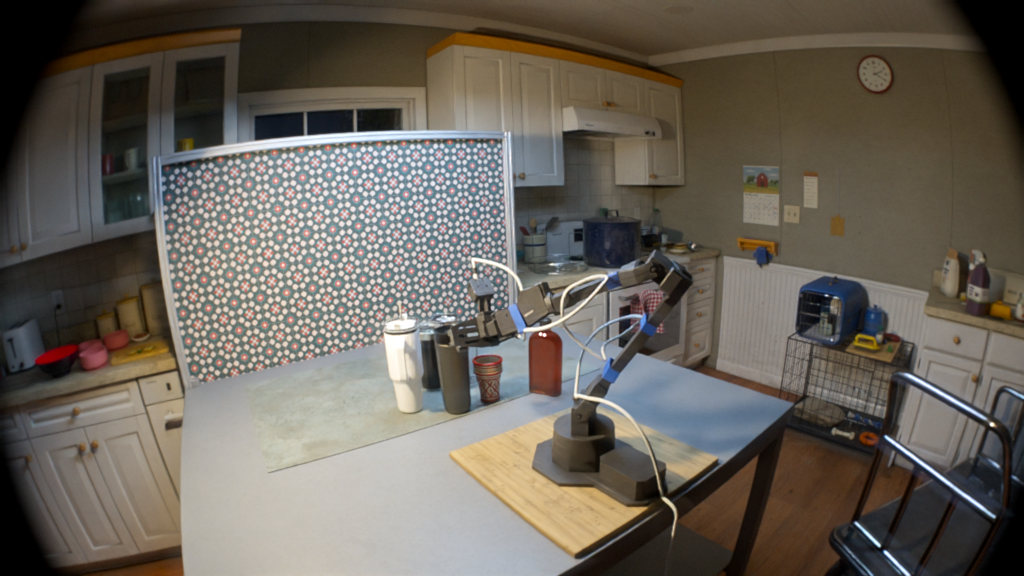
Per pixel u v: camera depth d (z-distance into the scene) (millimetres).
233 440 1034
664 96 3090
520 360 1559
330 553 685
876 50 1910
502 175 1966
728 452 944
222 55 1482
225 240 1368
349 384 1395
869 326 2251
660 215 3635
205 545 649
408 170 1719
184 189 1243
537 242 2806
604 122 2606
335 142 1505
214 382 1398
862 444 2137
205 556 621
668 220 3582
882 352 2018
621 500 795
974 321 1397
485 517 800
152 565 1379
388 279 1760
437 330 1179
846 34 1996
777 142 2685
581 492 842
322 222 1566
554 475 887
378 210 1683
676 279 757
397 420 1169
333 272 1626
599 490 841
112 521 1234
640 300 2613
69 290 1444
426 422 1158
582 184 3170
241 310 1444
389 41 2195
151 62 1289
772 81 2581
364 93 2179
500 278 2060
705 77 2992
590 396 867
